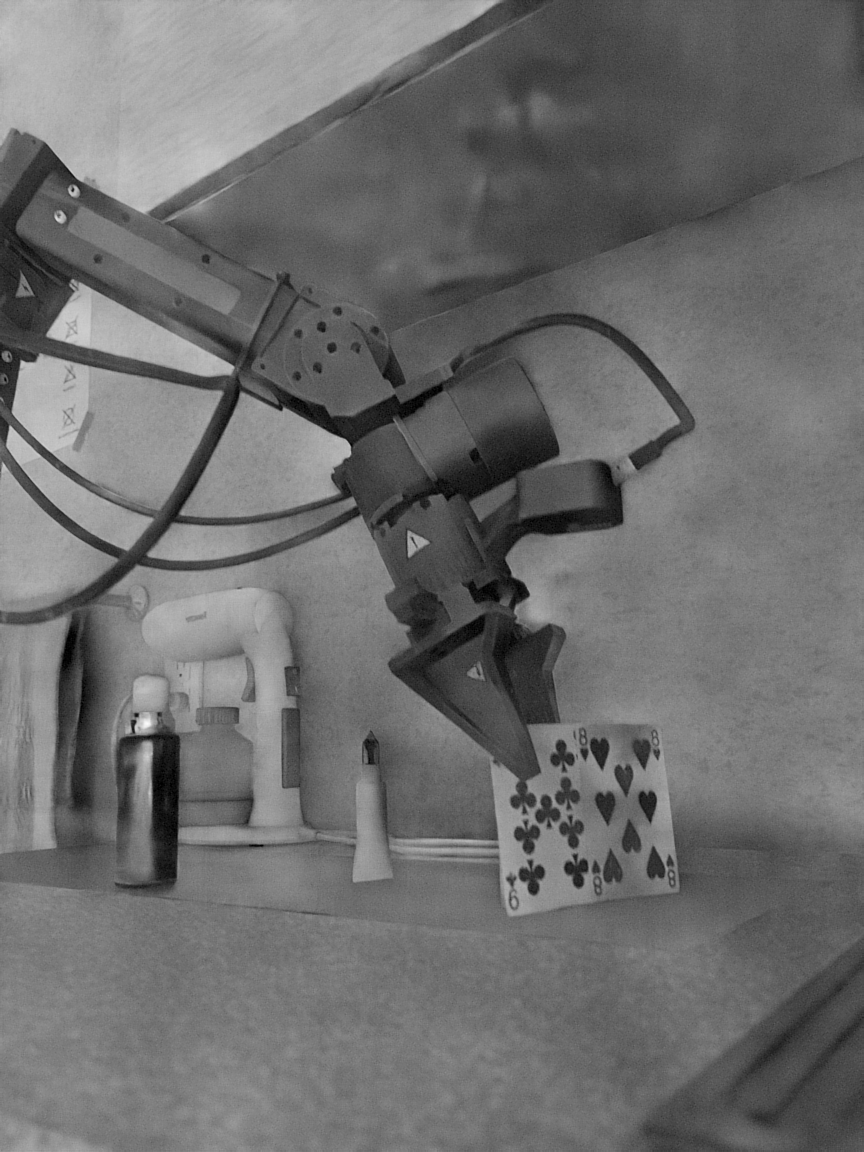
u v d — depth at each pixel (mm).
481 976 329
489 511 915
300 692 899
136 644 1228
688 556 786
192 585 1174
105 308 1382
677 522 796
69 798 1165
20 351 598
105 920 472
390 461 507
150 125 802
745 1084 205
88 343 1396
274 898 524
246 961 365
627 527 823
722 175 762
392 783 942
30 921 475
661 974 324
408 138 705
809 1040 234
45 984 336
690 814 755
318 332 517
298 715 899
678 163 745
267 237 833
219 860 736
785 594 733
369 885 566
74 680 1214
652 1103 206
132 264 557
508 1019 275
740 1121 185
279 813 868
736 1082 201
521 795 463
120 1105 215
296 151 716
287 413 1111
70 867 717
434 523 492
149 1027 277
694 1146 181
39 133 1579
